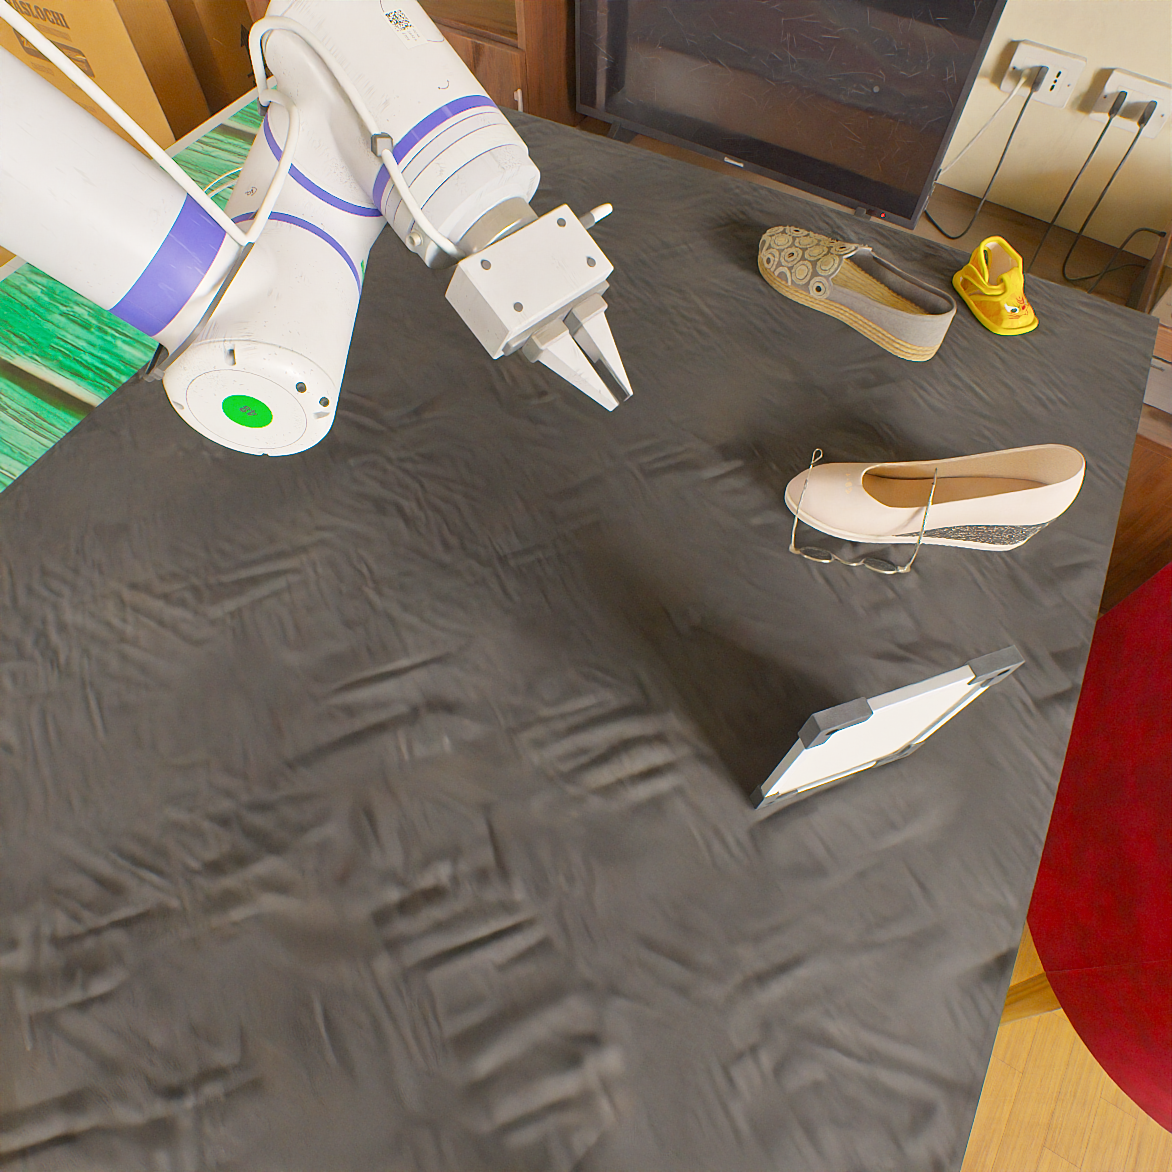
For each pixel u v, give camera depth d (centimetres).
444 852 58.7
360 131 44.2
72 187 37.0
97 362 85.3
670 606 69.6
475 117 44.1
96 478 76.8
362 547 72.7
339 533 73.5
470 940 55.5
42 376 84.3
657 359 85.4
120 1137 49.1
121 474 77.1
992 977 54.2
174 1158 48.5
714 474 77.2
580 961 54.8
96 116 209.0
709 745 63.0
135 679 65.7
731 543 73.1
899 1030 52.6
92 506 75.0
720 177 103.1
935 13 107.9
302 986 53.9
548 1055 51.8
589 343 50.0
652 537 73.4
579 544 72.9
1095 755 95.8
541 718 64.2
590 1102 50.4
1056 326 88.7
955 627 68.6
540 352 48.1
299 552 72.4
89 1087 50.5
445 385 83.3
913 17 109.8
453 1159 48.8
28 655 66.8
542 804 60.6
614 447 78.9
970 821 59.9
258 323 43.0
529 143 107.1
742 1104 50.4
